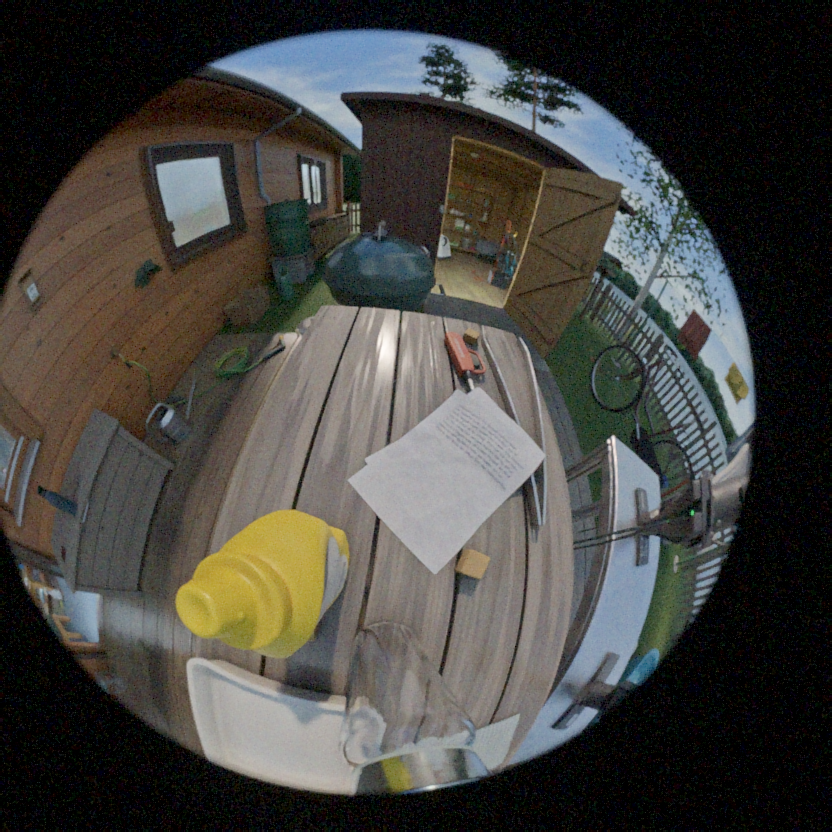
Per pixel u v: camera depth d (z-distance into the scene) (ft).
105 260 1.392
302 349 1.243
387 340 1.295
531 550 0.608
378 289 2.181
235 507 0.715
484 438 0.860
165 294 3.597
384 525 0.709
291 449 0.874
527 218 7.725
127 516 1.991
